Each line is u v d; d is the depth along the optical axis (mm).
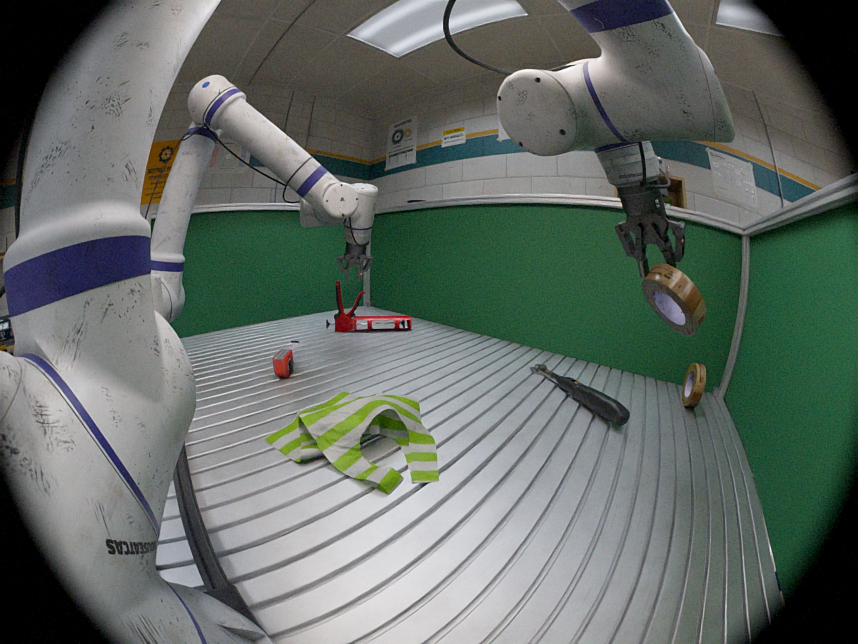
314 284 1420
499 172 1855
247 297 1142
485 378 782
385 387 698
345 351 929
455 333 1204
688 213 543
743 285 423
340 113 2261
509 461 435
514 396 671
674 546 160
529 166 1696
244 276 1109
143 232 101
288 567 196
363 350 959
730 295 486
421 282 1390
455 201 1149
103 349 65
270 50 991
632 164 253
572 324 930
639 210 290
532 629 126
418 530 293
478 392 692
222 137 1454
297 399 596
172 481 243
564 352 965
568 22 725
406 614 168
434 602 181
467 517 328
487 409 618
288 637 92
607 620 100
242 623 64
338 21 890
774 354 220
